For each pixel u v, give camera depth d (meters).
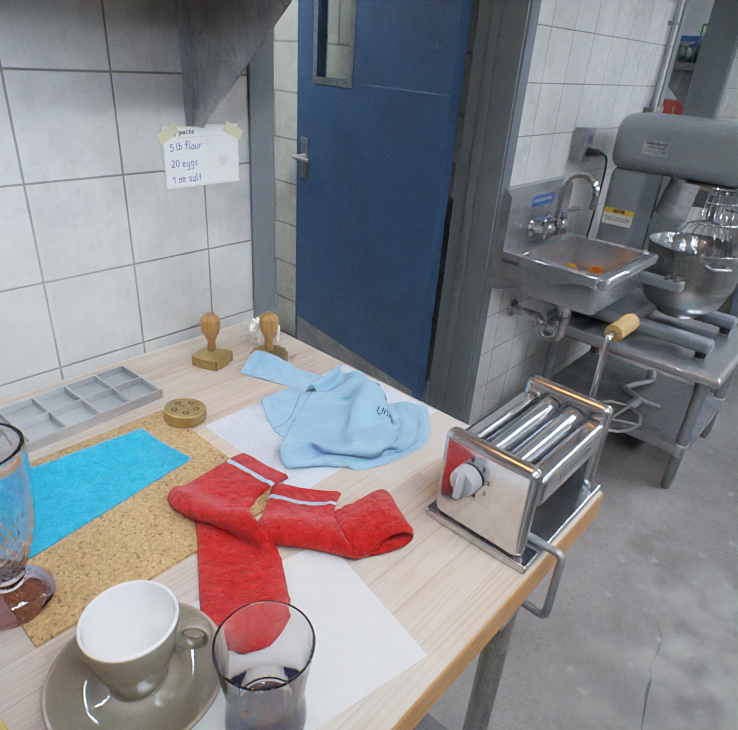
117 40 0.873
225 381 1.002
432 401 2.276
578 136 2.059
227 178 1.094
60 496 0.718
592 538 1.987
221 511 0.669
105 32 0.857
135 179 0.968
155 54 0.920
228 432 0.871
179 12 0.921
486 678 0.953
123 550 0.654
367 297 2.352
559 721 1.426
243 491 0.740
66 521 0.685
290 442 0.818
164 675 0.509
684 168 1.993
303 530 0.667
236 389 0.981
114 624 0.516
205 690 0.506
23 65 0.798
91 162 0.908
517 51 1.648
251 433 0.872
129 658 0.451
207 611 0.586
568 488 0.787
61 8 0.807
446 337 2.119
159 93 0.947
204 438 0.855
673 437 2.204
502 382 2.383
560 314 2.049
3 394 0.935
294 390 0.963
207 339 1.030
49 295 0.933
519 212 1.893
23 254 0.883
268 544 0.653
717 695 1.511
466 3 1.672
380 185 2.127
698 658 1.604
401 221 2.083
